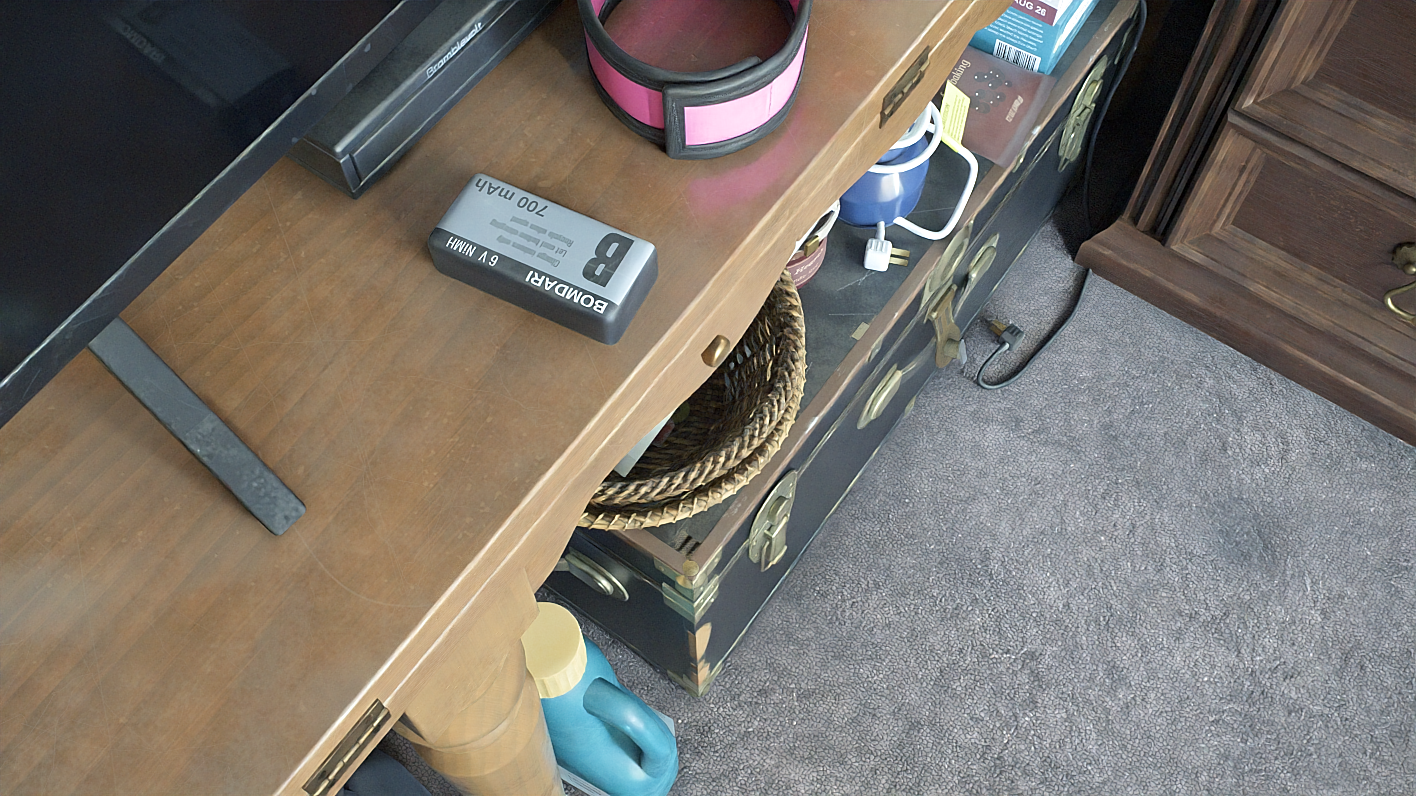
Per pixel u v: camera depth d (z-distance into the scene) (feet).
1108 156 5.235
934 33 2.206
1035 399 4.732
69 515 1.773
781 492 3.612
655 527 3.393
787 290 3.228
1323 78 3.897
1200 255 4.638
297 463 1.807
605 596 3.997
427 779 4.122
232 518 1.770
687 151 2.019
